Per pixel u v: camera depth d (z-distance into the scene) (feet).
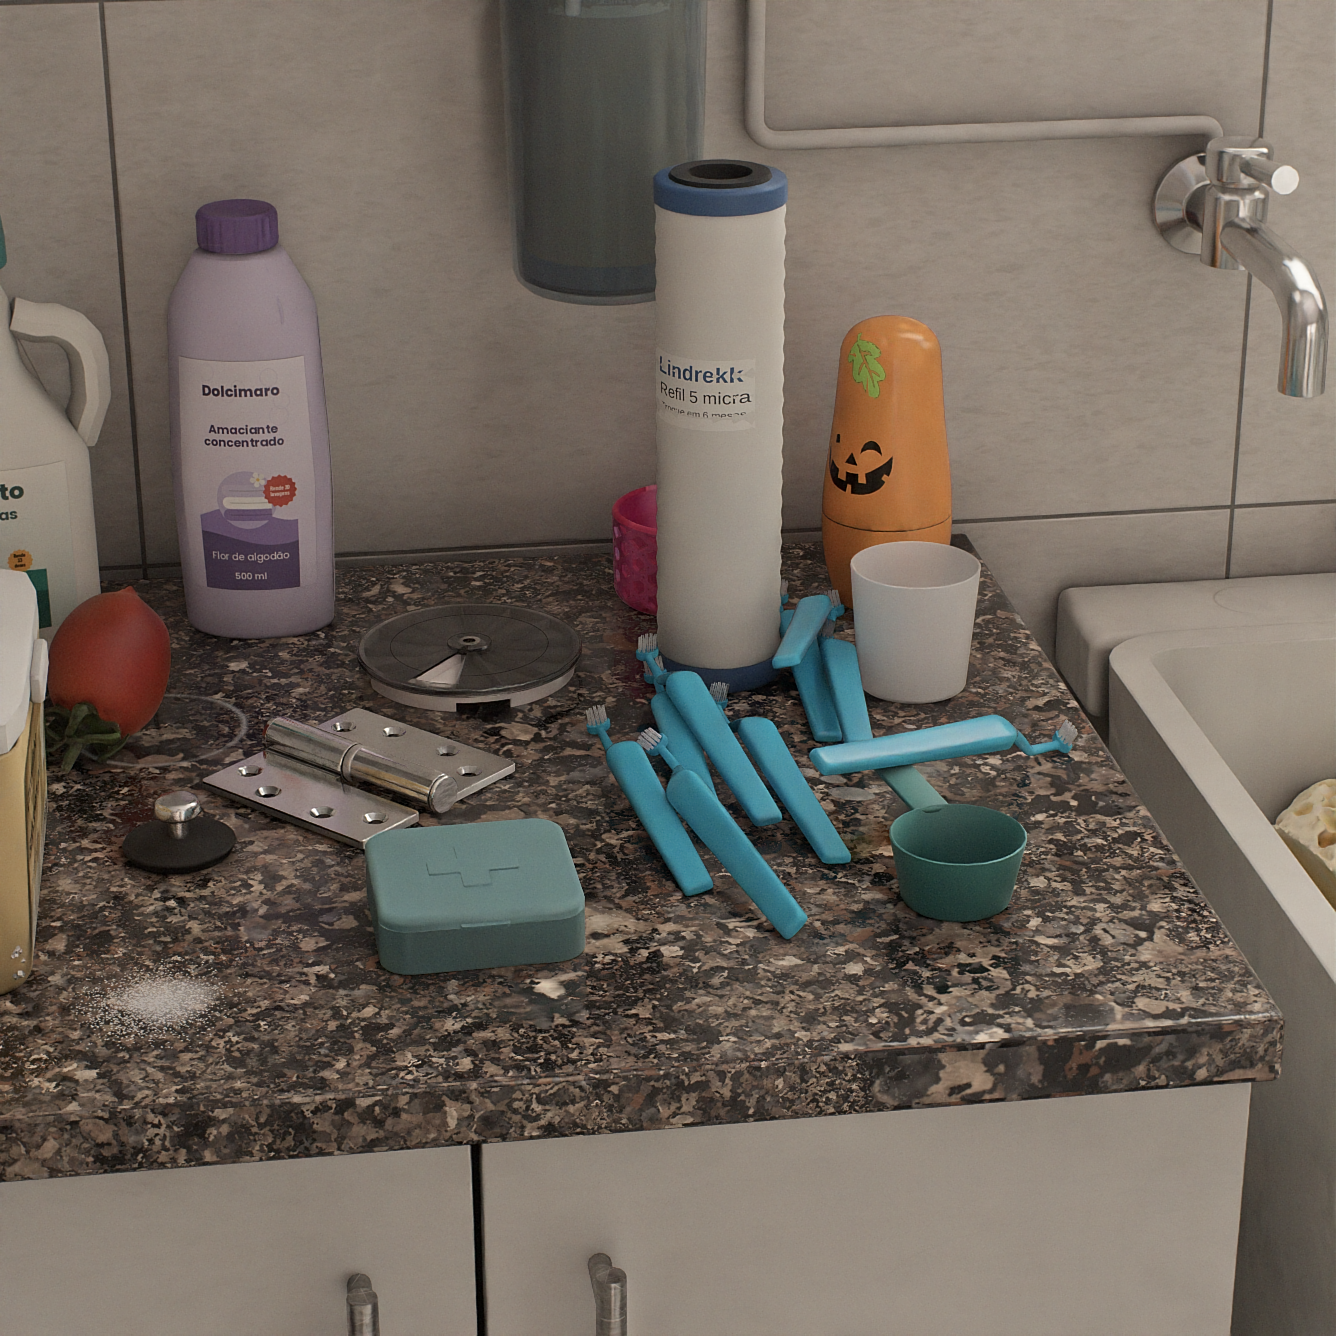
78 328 4.706
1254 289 5.374
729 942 4.020
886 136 5.108
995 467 5.438
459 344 5.206
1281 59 5.214
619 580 5.097
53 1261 3.775
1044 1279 4.002
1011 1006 3.861
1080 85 5.181
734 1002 3.873
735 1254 3.916
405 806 4.362
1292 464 5.520
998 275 5.295
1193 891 4.149
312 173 5.052
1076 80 5.177
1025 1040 3.795
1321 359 4.800
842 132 5.100
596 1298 3.758
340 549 5.322
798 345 5.294
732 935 4.038
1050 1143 3.918
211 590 4.951
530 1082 3.715
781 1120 3.846
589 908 4.110
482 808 4.395
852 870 4.210
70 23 4.900
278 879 4.192
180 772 4.511
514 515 5.344
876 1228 3.932
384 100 5.021
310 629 4.992
